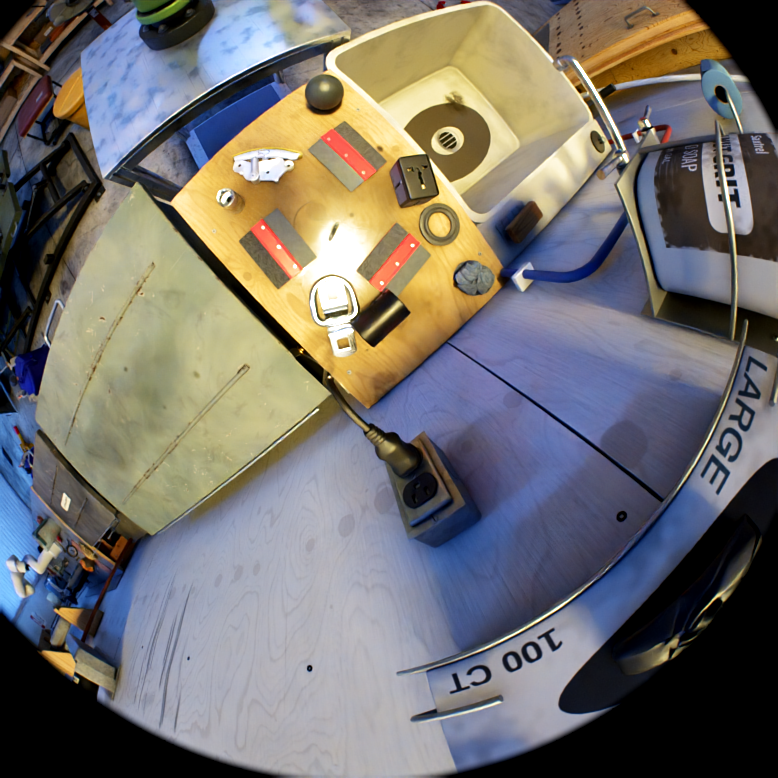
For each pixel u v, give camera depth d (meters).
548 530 0.127
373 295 0.415
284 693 0.079
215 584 0.287
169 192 0.531
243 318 0.393
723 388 0.067
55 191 0.757
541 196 0.448
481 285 0.394
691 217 0.080
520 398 0.249
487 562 0.139
